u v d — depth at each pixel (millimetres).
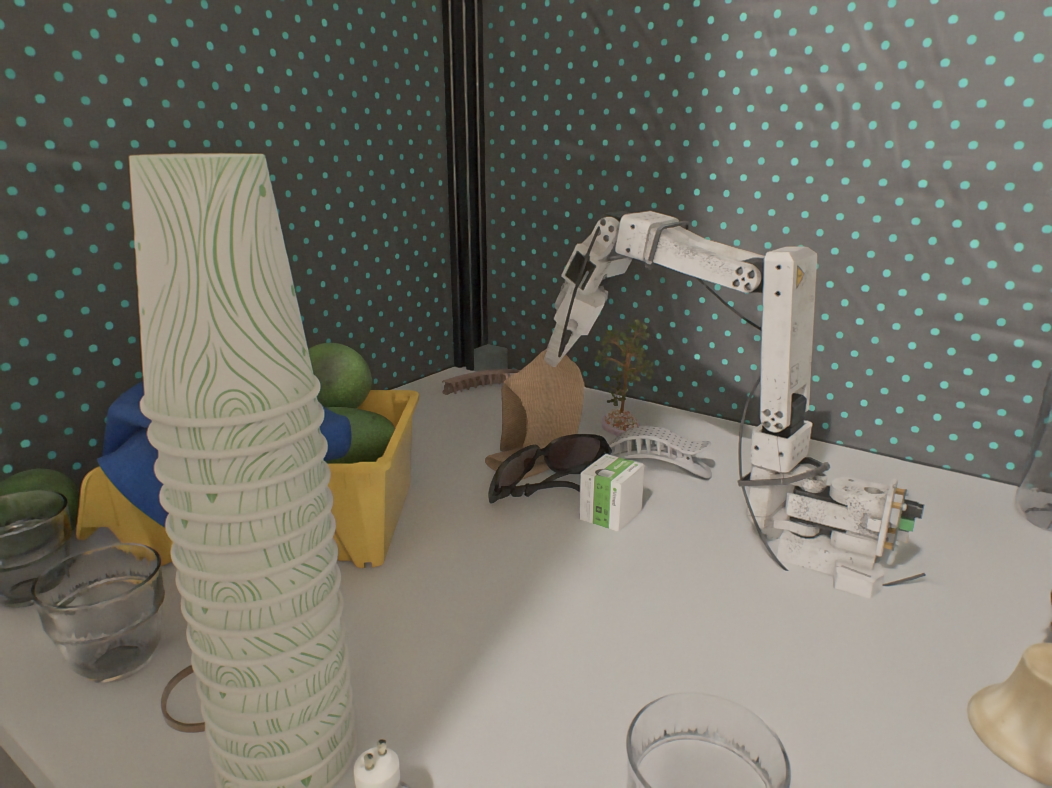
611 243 636
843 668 489
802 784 402
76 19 621
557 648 508
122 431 625
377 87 898
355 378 641
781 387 568
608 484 649
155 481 556
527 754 421
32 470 620
